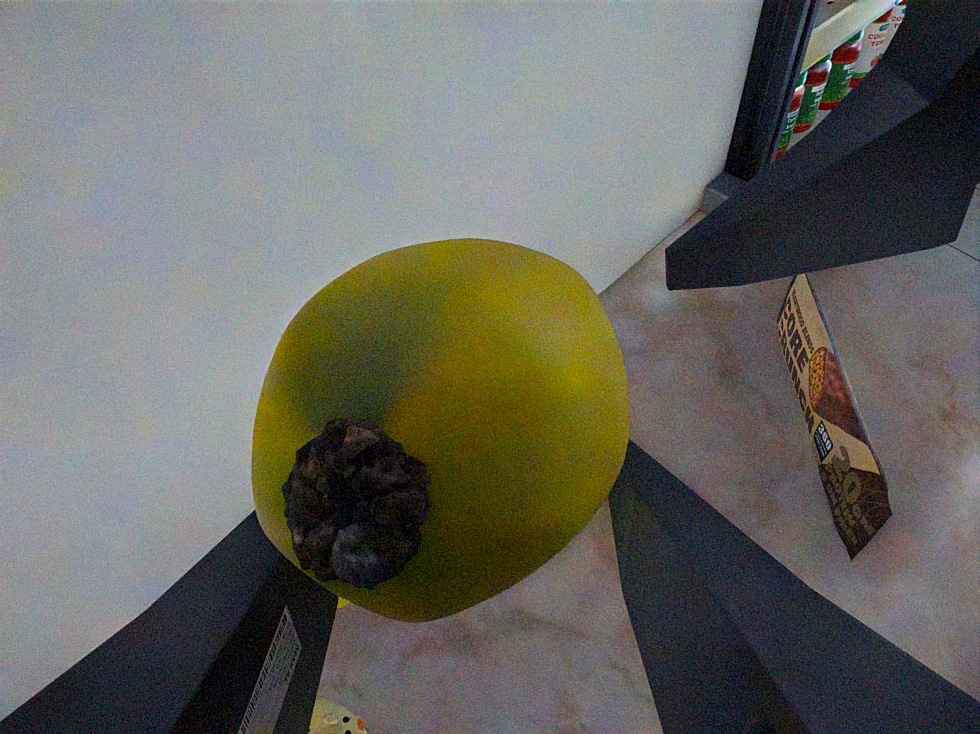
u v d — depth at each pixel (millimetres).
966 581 397
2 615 284
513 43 326
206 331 287
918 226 154
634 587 91
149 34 207
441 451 57
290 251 297
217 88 233
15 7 176
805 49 508
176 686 58
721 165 589
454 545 58
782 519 429
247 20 227
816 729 52
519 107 355
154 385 282
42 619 303
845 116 133
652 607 85
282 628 75
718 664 68
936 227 157
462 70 312
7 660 299
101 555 310
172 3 207
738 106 550
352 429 57
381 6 263
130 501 306
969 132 137
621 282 556
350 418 58
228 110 241
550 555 68
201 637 63
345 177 297
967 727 51
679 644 77
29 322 228
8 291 217
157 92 219
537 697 372
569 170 422
